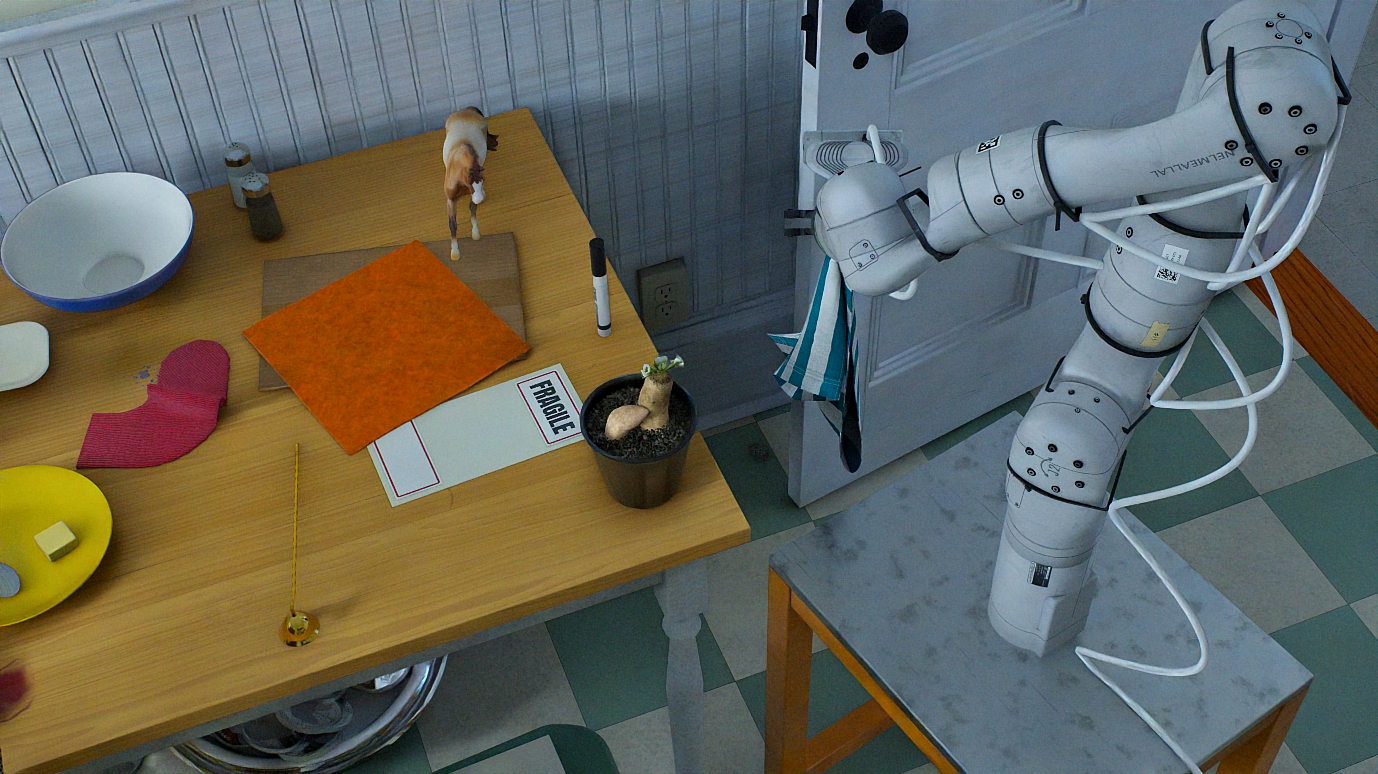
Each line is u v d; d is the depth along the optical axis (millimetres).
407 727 2227
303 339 1847
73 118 1929
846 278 1304
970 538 1757
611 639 2466
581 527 1668
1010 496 1525
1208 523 2589
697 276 2520
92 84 1907
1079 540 1526
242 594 1620
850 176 1276
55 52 1862
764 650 2447
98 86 1912
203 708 1534
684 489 1698
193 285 1921
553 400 1784
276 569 1640
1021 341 2650
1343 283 2945
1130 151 1156
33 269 1889
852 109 2055
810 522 2607
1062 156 1186
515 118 2119
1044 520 1511
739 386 2721
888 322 2429
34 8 1821
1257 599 2490
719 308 2586
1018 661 1652
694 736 2000
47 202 1925
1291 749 2317
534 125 2108
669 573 1728
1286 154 1127
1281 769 2296
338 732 2210
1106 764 1572
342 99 2051
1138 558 1735
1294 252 2998
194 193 2032
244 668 1562
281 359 1827
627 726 2365
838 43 1963
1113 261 1299
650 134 2281
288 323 1865
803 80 2018
